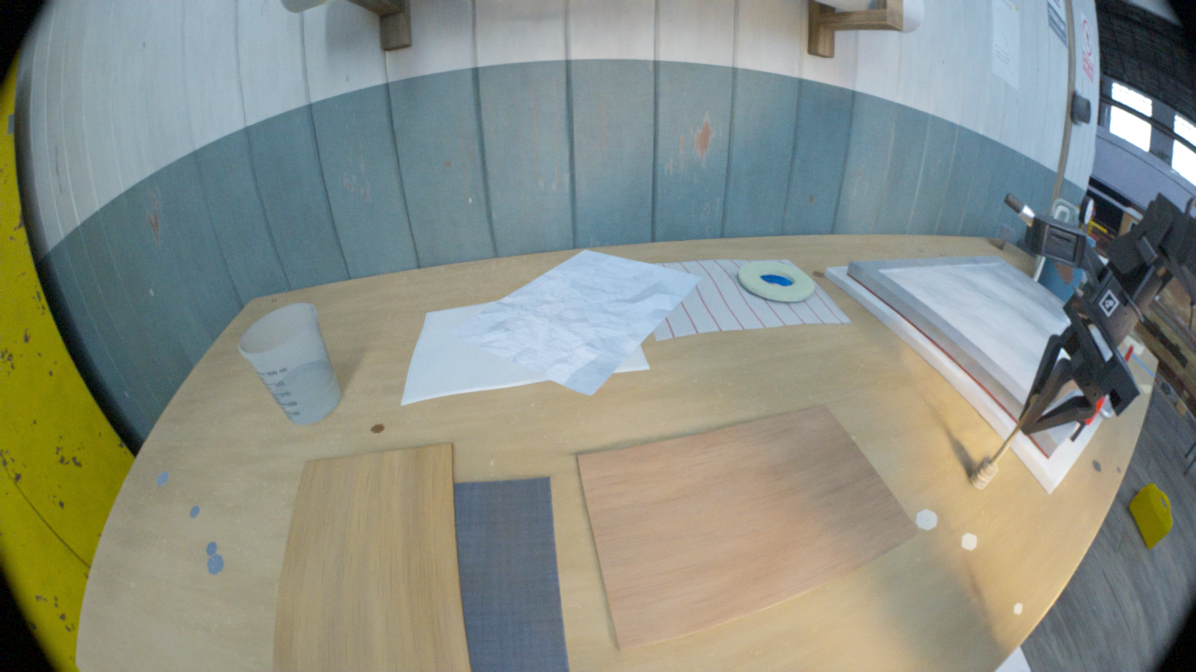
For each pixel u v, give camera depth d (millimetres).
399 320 503
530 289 564
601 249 682
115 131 289
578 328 478
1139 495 495
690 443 323
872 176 722
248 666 126
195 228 482
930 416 329
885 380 383
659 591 217
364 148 521
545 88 538
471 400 377
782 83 587
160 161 383
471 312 514
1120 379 94
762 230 749
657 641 189
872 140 673
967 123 673
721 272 603
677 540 249
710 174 667
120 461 522
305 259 590
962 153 721
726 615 199
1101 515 153
